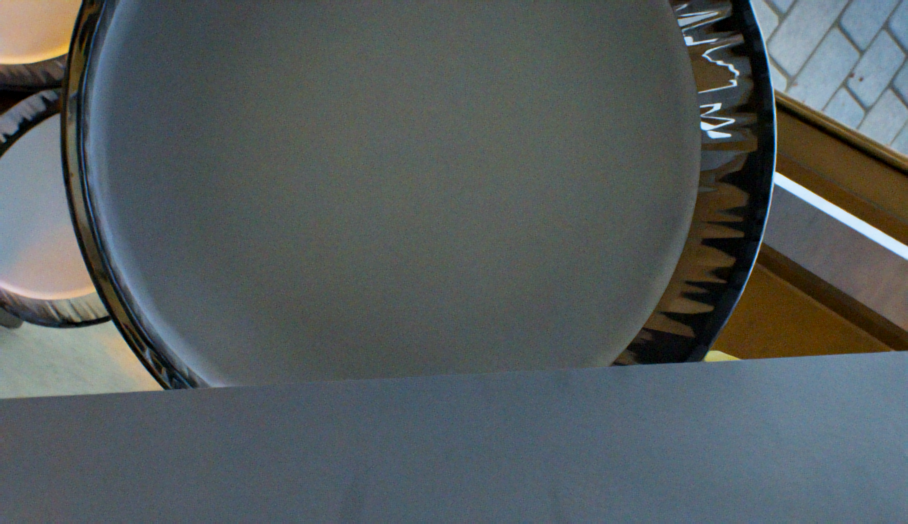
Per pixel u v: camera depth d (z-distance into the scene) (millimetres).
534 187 176
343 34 170
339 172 170
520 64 175
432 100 173
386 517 91
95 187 162
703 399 107
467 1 173
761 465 96
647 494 93
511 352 177
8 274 455
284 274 169
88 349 607
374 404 109
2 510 95
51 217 455
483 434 103
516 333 177
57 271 465
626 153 179
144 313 164
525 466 98
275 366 170
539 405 108
